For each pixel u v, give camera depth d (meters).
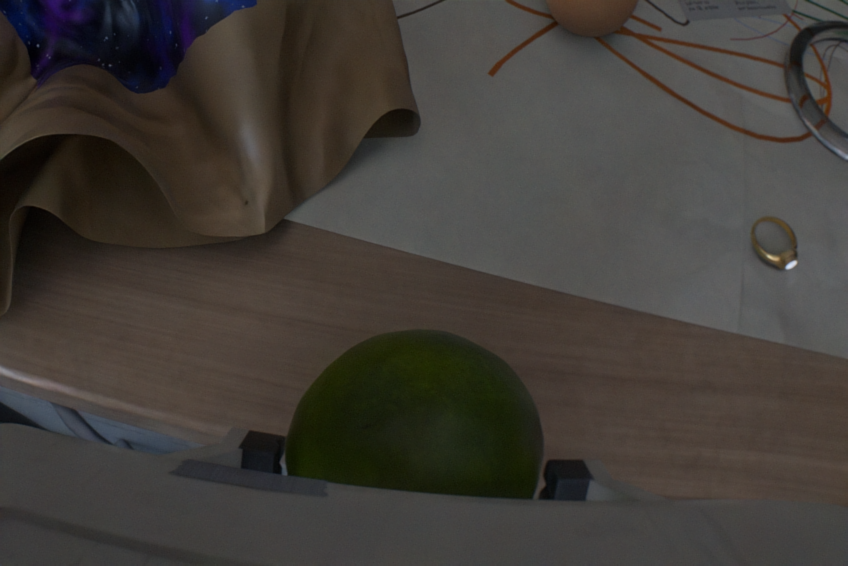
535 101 0.278
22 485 0.123
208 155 0.287
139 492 0.125
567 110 0.272
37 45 0.340
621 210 0.243
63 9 0.319
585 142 0.262
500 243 0.248
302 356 0.241
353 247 0.260
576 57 0.285
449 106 0.285
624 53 0.281
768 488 0.172
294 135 0.276
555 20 0.298
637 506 0.110
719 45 0.271
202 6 0.268
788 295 0.205
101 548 0.107
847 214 0.213
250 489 0.128
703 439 0.188
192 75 0.281
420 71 0.298
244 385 0.239
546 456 0.202
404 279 0.249
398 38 0.297
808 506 0.100
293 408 0.231
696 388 0.199
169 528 0.112
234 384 0.240
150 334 0.257
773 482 0.173
